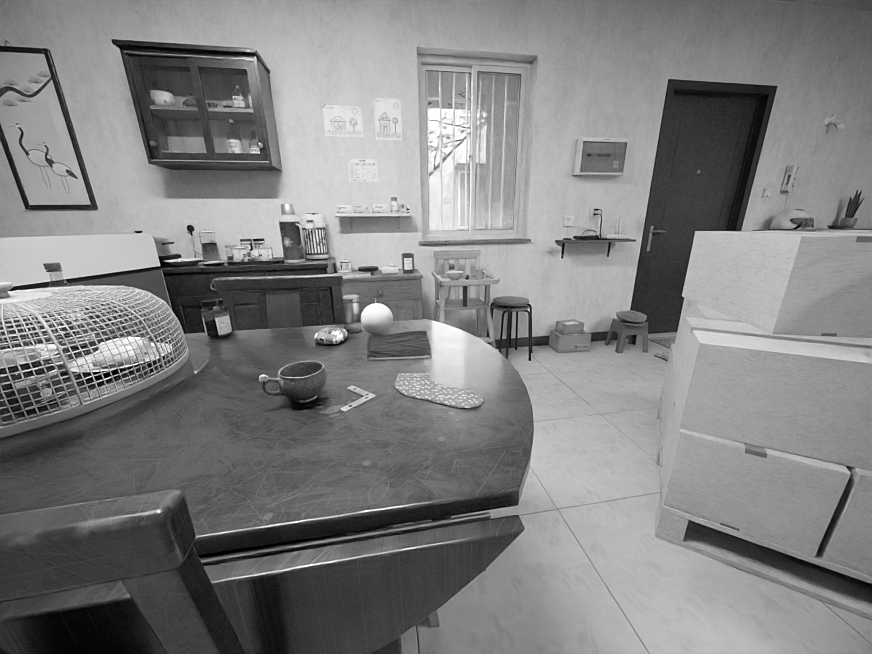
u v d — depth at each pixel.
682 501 1.150
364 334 1.085
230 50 1.912
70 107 2.081
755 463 1.012
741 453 1.024
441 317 2.421
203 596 0.269
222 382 0.765
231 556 0.393
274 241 2.505
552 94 2.536
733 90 2.755
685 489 1.135
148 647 0.376
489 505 0.445
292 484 0.461
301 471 0.485
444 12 2.268
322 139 2.364
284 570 0.380
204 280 2.109
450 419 0.608
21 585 0.210
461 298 2.716
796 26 2.699
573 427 1.893
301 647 0.417
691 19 2.548
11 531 0.207
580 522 1.295
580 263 2.988
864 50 2.857
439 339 1.028
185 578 0.247
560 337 2.917
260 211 2.431
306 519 0.406
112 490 0.455
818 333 1.053
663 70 2.623
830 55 2.818
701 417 1.070
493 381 0.752
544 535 1.243
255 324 2.245
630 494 1.424
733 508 1.075
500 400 0.671
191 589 0.254
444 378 0.769
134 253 1.697
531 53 2.430
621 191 2.856
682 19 2.537
